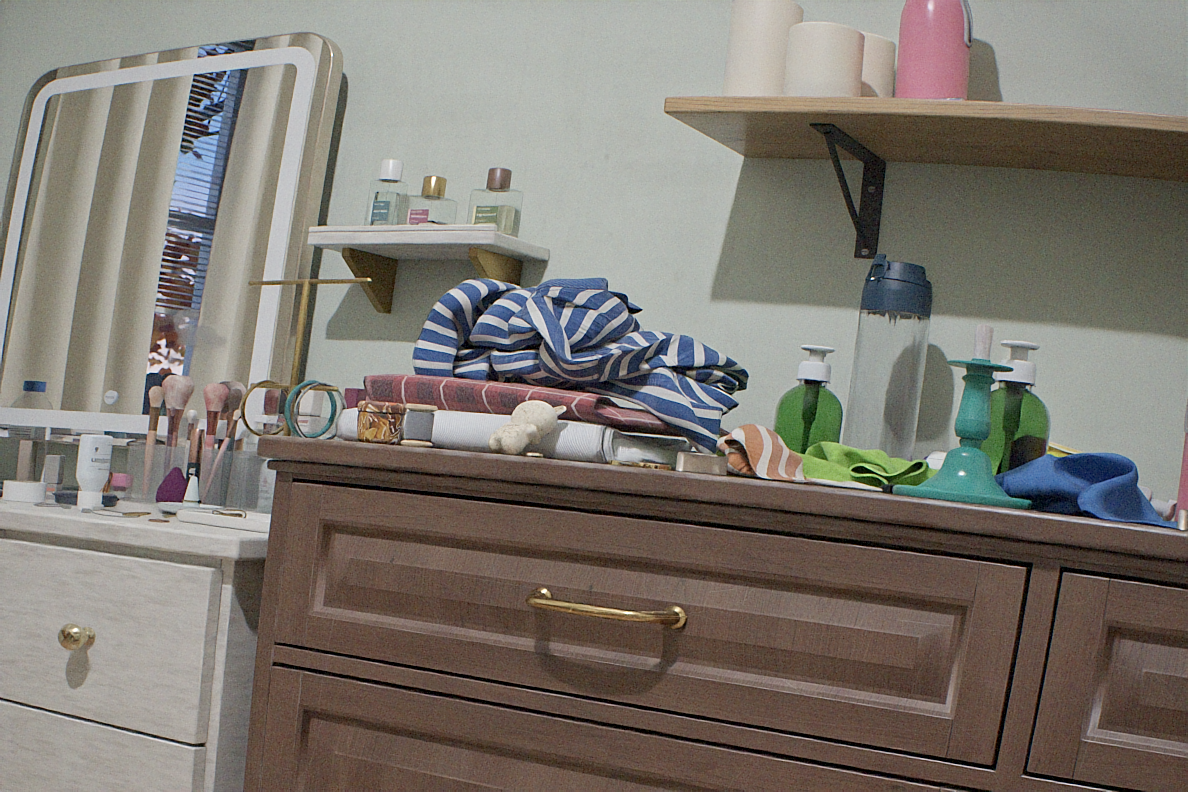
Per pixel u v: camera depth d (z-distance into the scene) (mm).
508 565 1265
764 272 1630
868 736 1123
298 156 1840
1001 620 1066
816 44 1367
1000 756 1077
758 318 1640
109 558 1486
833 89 1373
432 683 1308
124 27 2061
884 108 1333
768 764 1164
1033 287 1487
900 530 1090
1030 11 1439
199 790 1471
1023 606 1067
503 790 1282
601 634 1229
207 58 1902
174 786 1470
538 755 1264
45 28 2146
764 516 1140
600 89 1701
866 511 1091
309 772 1389
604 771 1241
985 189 1498
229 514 1614
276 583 1380
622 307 1396
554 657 1246
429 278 1839
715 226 1652
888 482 1285
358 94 1866
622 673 1217
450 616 1298
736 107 1405
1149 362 1437
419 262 1844
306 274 1870
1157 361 1433
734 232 1642
